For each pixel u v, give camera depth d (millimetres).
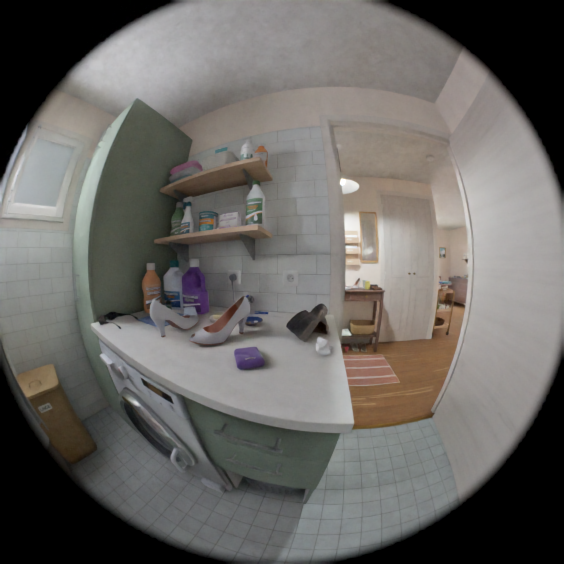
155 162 711
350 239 2095
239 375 325
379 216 2031
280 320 724
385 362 1579
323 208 780
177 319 520
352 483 366
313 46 353
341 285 786
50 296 383
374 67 413
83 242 450
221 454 306
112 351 394
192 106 811
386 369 1439
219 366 353
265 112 822
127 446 386
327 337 530
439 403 653
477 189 430
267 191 844
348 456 569
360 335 1938
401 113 597
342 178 1338
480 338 444
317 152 764
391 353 1754
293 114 780
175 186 773
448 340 1661
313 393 267
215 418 288
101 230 480
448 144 558
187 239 788
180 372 303
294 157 797
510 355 193
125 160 512
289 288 843
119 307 592
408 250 1956
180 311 797
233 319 517
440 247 4056
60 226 439
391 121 627
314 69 551
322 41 302
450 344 1538
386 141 1197
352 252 2099
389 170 1736
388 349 1870
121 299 607
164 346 409
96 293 468
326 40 289
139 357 319
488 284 438
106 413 540
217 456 314
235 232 685
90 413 422
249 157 670
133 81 319
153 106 655
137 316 631
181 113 852
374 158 1555
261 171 730
